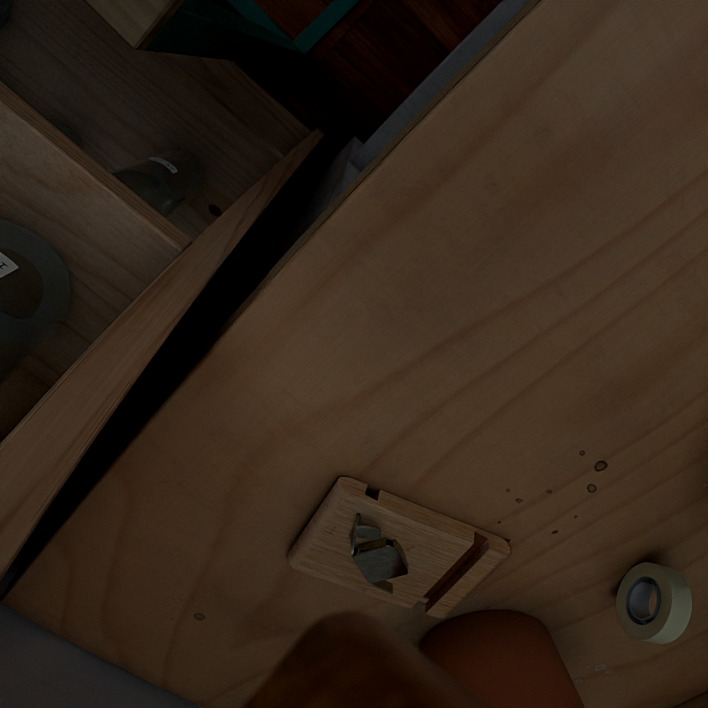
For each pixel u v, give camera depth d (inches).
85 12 22.04
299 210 31.95
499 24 25.28
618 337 11.00
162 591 15.62
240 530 14.11
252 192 18.08
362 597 15.36
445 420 12.15
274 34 26.34
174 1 10.55
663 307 10.62
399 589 14.18
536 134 9.09
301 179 43.57
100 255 12.06
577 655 16.87
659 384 11.53
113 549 14.77
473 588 14.13
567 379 11.54
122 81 23.59
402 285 10.60
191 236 27.39
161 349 34.04
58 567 15.36
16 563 18.55
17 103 10.76
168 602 15.89
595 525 13.73
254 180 25.92
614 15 8.04
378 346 11.28
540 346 11.16
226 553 14.60
